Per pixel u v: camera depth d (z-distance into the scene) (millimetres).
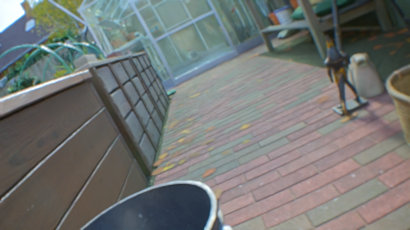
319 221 610
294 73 1764
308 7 1595
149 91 2377
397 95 565
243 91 1995
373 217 521
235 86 2259
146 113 1957
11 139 619
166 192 560
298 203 708
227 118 1635
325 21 1621
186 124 1965
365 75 955
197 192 500
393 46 1270
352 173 679
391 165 609
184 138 1710
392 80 652
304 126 1058
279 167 913
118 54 2063
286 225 664
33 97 748
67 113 922
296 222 653
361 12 1557
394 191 538
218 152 1277
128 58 2199
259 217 749
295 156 910
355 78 994
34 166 692
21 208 561
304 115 1143
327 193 675
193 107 2322
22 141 653
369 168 653
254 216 763
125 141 1403
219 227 403
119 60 1911
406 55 1085
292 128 1099
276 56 2561
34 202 605
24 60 9134
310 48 2187
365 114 882
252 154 1092
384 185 575
